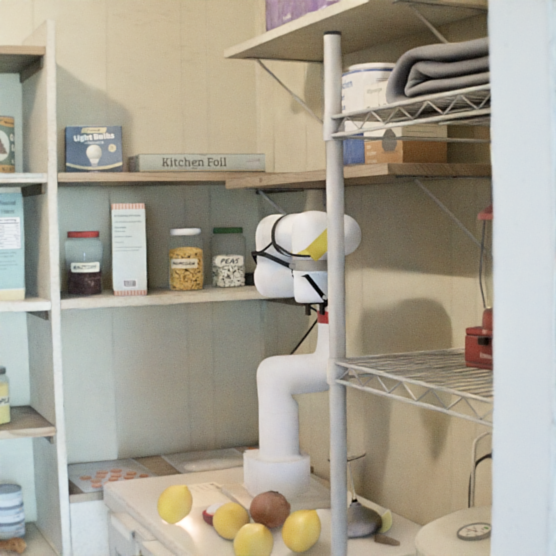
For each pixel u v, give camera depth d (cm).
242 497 205.5
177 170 243.4
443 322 198.5
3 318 247.8
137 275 232.4
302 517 172.8
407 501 213.1
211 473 232.6
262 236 201.6
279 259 203.0
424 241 203.5
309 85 246.7
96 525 227.8
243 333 274.6
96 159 235.5
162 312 264.9
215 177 235.9
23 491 251.7
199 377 270.0
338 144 149.1
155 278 263.7
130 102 258.4
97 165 235.7
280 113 262.4
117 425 261.3
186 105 264.7
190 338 268.4
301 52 225.0
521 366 59.0
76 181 222.5
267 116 269.9
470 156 187.9
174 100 263.3
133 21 257.5
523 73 57.6
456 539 139.5
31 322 243.2
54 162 220.0
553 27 55.8
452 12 180.7
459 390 123.3
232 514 178.9
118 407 261.2
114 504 216.6
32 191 232.0
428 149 177.2
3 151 224.2
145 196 261.4
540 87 56.6
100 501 228.0
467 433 192.4
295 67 253.3
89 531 227.2
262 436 206.8
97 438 259.2
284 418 204.9
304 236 181.1
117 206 230.8
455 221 177.5
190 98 265.1
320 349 209.6
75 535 225.8
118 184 245.8
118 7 255.7
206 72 266.5
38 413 238.6
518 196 58.6
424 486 206.9
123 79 257.3
